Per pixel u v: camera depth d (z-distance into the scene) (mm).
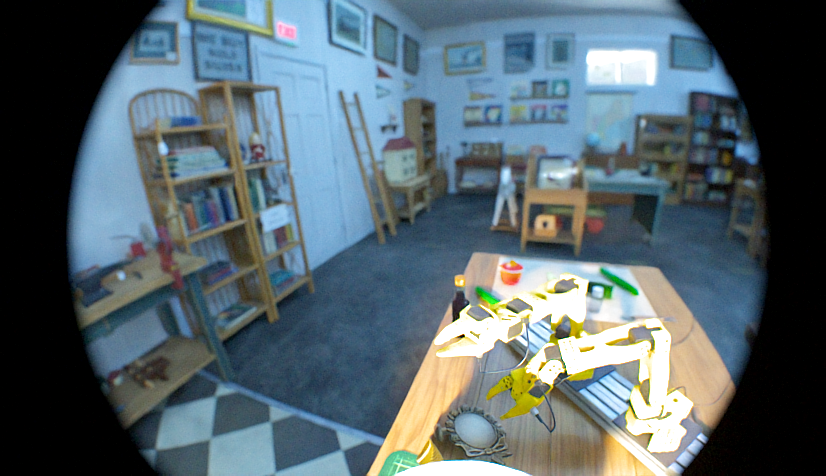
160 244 1242
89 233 1323
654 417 447
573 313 588
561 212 3927
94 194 1335
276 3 2355
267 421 1453
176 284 1320
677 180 4869
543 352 499
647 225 3474
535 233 3362
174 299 1831
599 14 4669
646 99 4877
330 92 3193
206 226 1777
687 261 2899
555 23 4962
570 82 5220
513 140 5902
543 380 457
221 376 1683
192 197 1674
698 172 4926
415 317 2292
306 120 2928
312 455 1283
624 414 546
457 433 561
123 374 1413
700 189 4805
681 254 3061
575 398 636
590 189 3349
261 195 2171
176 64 1679
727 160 4483
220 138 1922
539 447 550
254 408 1529
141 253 1496
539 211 4898
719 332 1821
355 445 1333
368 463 1248
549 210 3971
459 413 611
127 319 1176
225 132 1831
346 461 1257
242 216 2083
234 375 1761
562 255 3228
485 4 4548
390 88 4559
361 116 3680
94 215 1345
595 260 3064
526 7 4645
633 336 432
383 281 2865
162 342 1695
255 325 2265
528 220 3694
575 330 591
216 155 1799
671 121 4609
